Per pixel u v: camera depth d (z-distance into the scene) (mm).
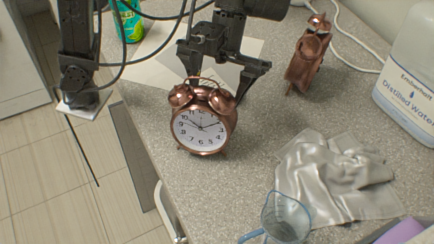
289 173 702
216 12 633
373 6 942
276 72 868
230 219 659
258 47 917
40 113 2005
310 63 740
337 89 834
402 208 667
